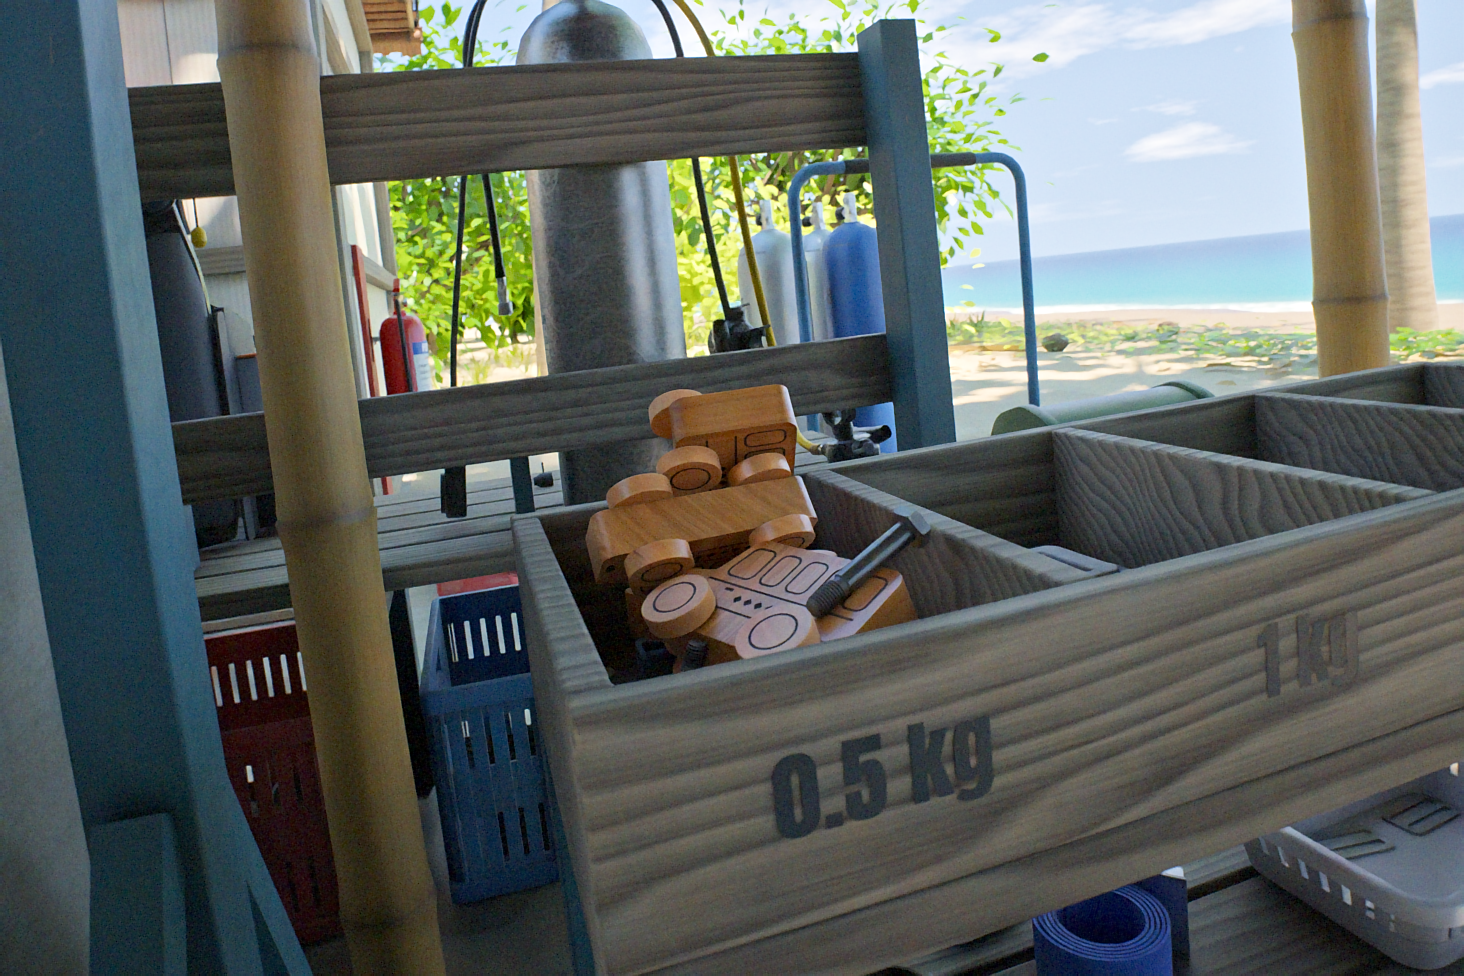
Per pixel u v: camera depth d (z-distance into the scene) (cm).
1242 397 83.4
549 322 116.1
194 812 50.3
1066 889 39.3
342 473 85.4
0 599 56.8
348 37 442.0
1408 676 44.6
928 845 37.4
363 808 86.2
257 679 137.8
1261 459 83.6
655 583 55.5
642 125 109.0
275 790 115.8
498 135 104.6
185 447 96.7
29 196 47.2
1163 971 59.4
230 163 97.0
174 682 50.0
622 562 54.7
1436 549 44.8
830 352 116.3
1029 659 38.4
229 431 97.8
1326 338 122.3
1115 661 39.6
